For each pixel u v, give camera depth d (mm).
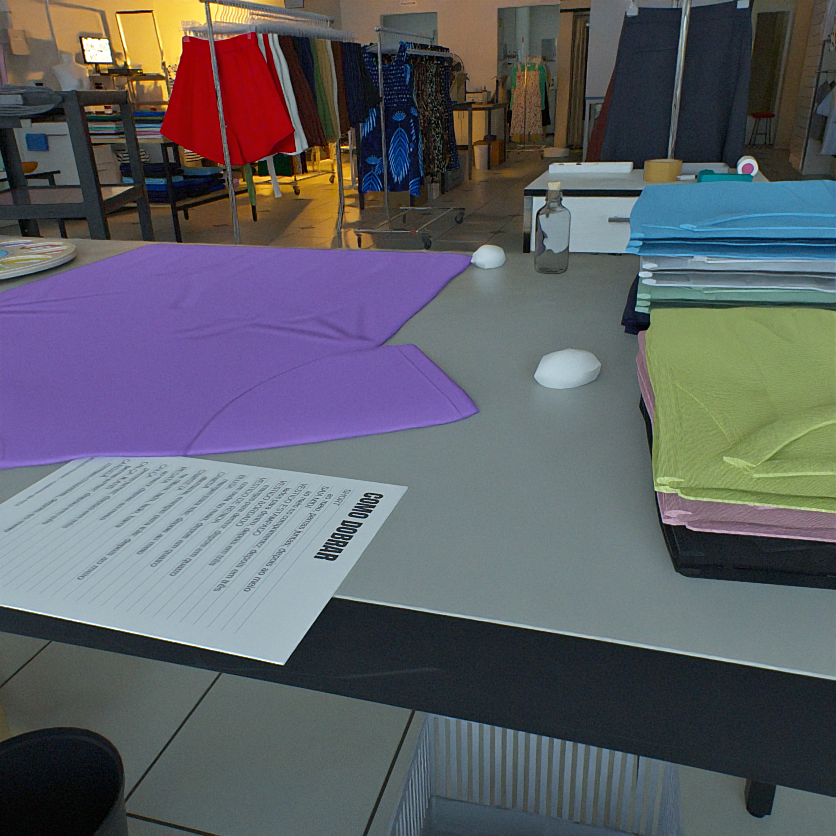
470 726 1376
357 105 3926
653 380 448
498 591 339
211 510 410
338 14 13016
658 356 471
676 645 304
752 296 615
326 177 9787
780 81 11731
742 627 313
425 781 1128
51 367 622
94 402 549
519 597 335
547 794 1243
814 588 336
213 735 1376
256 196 8240
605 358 618
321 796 1252
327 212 7067
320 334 686
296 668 408
